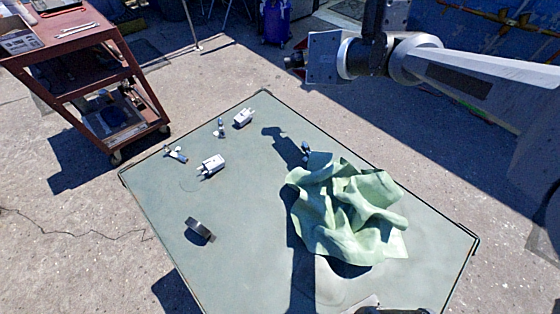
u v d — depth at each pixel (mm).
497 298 1104
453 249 448
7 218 1313
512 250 1239
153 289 1107
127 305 1068
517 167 110
